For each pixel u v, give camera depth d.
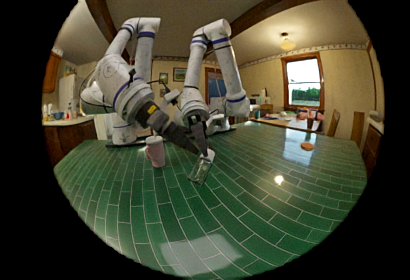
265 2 0.627
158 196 0.232
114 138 0.490
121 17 0.612
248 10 0.853
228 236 0.113
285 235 0.066
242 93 0.749
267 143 0.638
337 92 0.937
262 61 2.452
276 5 0.561
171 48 1.892
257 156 0.494
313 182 0.202
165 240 0.081
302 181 0.235
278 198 0.205
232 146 0.643
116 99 0.149
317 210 0.082
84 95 0.160
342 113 0.855
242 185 0.303
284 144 0.581
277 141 0.646
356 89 0.518
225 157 0.513
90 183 0.126
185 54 2.299
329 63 0.984
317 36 0.863
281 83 2.067
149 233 0.086
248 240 0.090
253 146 0.618
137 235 0.062
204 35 0.561
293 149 0.492
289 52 1.736
